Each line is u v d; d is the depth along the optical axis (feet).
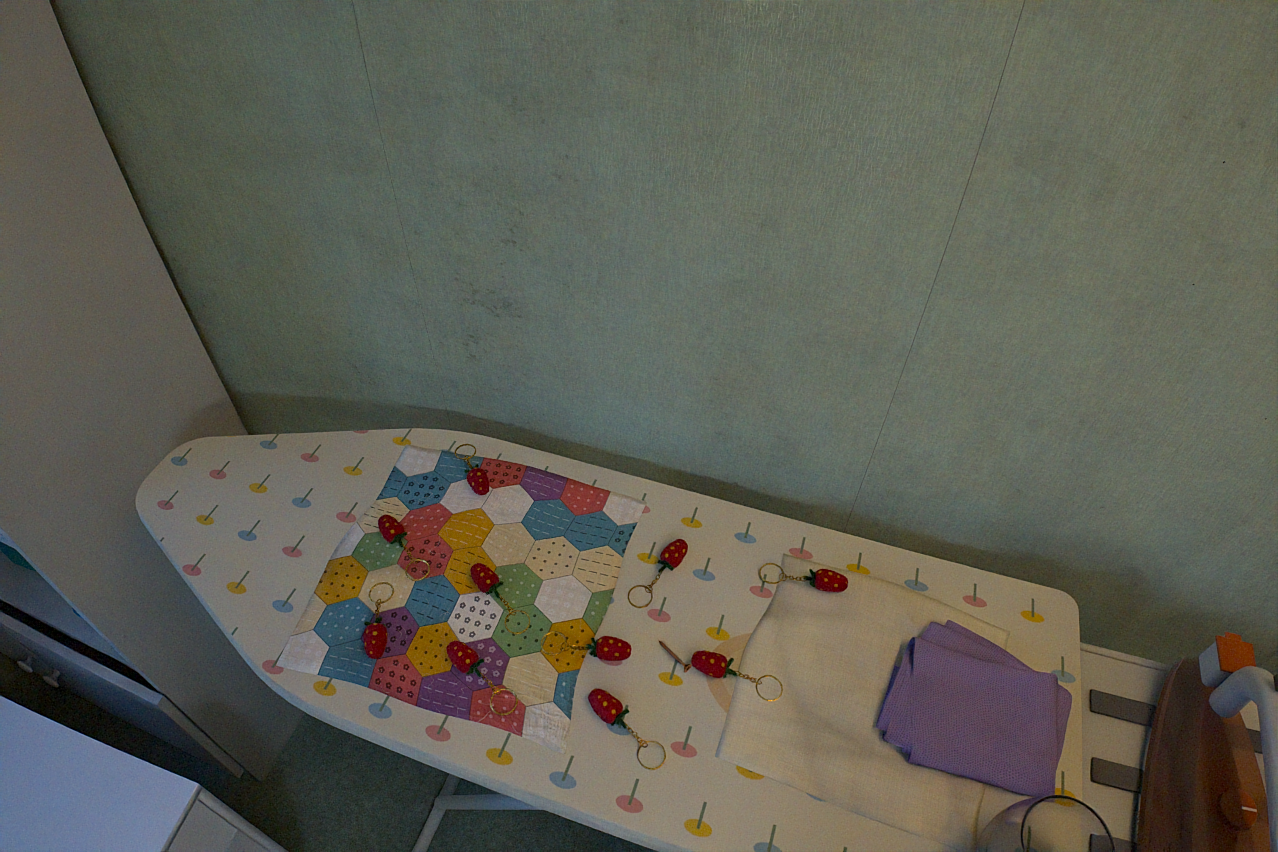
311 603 2.428
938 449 2.512
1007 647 2.336
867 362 2.361
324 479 2.787
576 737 2.147
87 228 2.712
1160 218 1.751
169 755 4.804
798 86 1.844
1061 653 2.318
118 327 2.967
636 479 2.797
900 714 2.142
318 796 4.672
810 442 2.687
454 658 2.243
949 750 2.052
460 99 2.181
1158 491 2.317
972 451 2.469
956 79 1.705
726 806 2.018
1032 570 2.766
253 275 3.071
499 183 2.348
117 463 3.119
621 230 2.320
